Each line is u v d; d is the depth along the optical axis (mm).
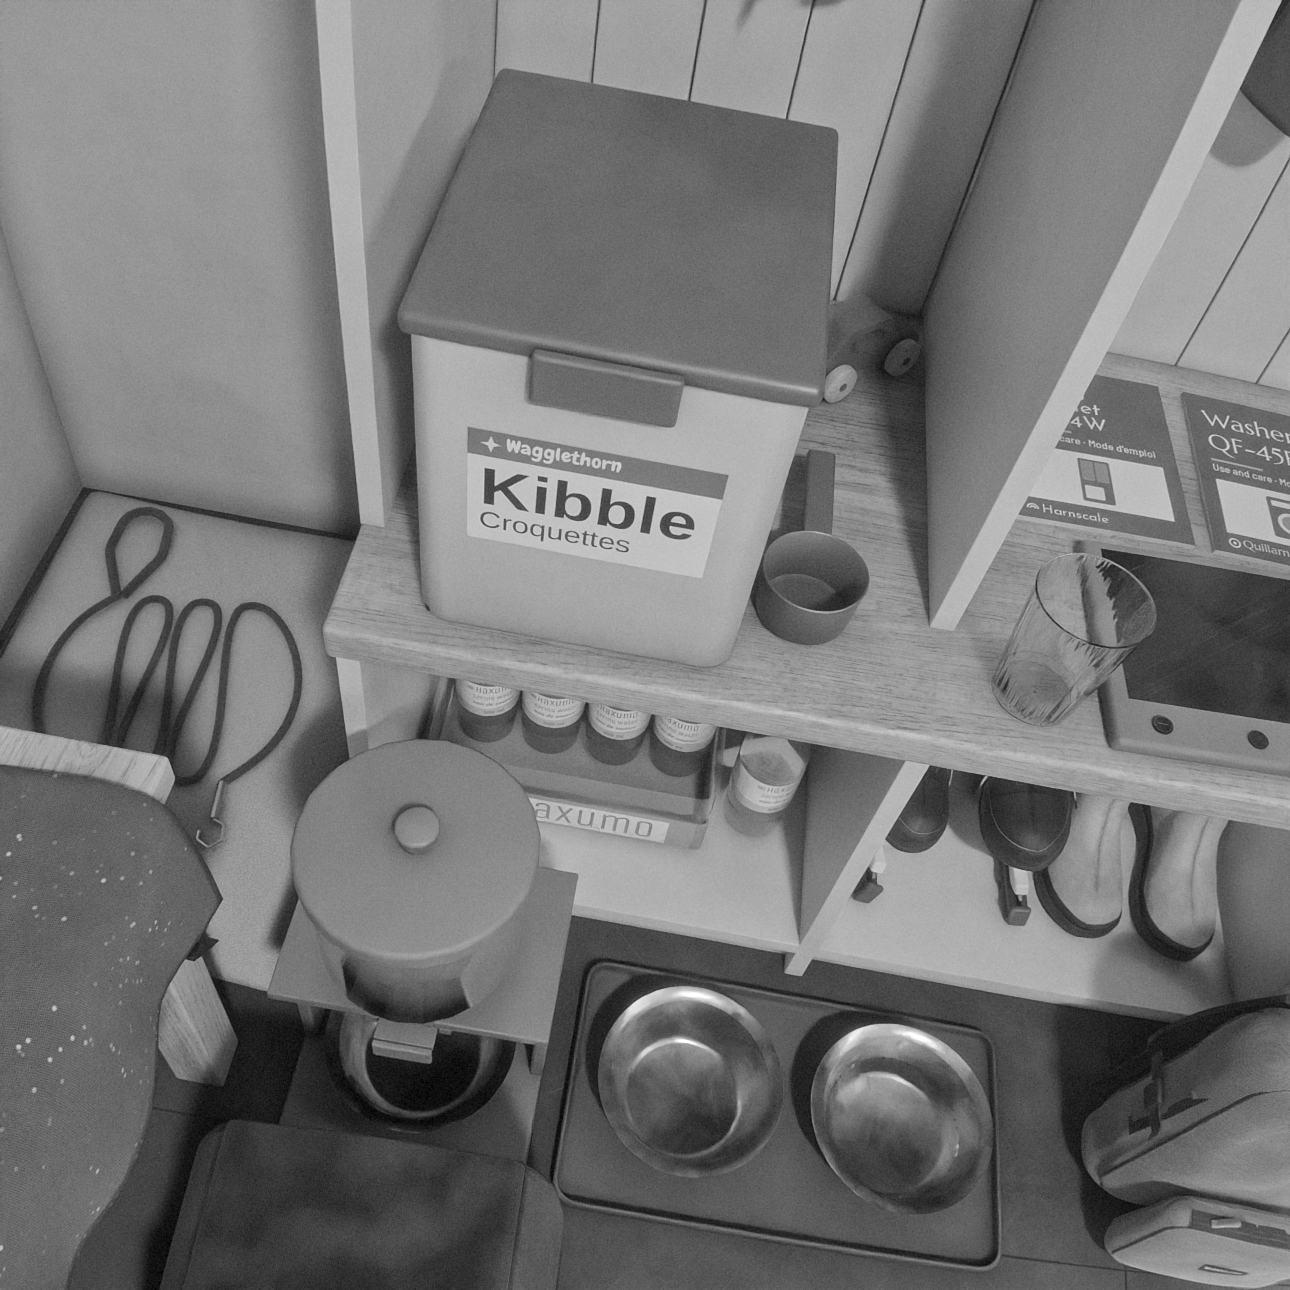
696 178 713
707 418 639
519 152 708
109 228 1145
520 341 612
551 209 677
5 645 1305
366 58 609
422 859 777
